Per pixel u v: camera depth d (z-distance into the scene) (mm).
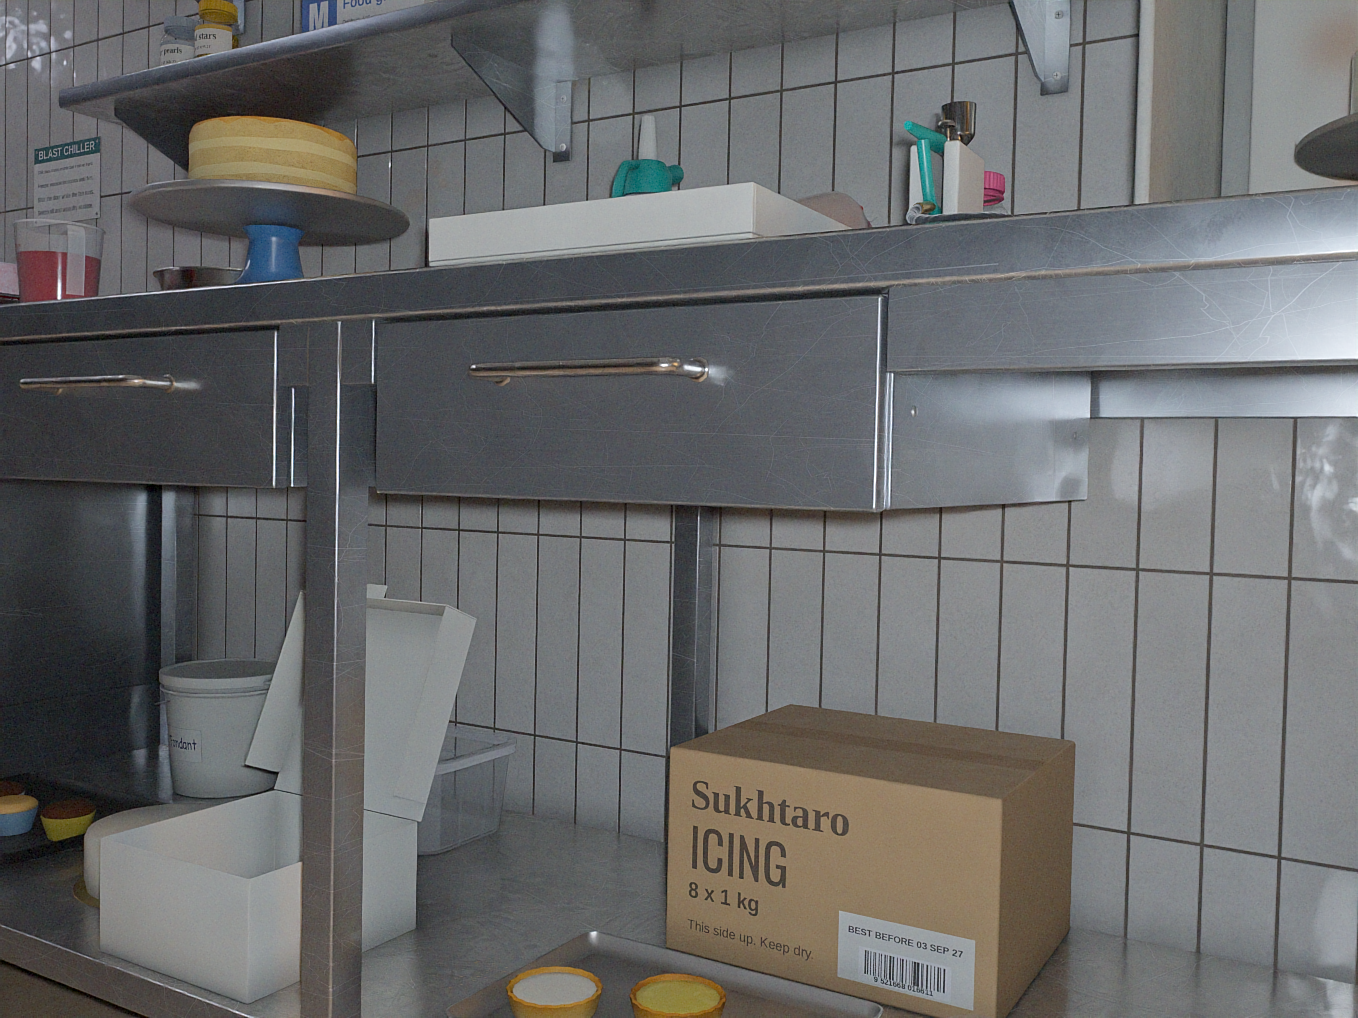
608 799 1751
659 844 1667
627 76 1717
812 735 1368
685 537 1613
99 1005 1626
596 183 1746
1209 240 687
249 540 2135
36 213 2443
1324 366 1239
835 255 804
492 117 1842
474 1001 1134
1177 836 1357
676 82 1676
